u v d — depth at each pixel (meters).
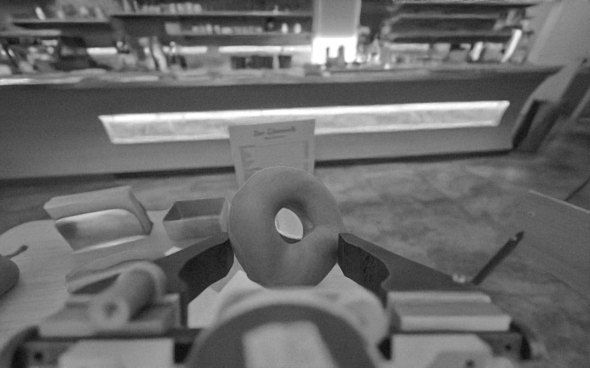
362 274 0.130
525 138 2.571
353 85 1.994
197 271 0.117
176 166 2.185
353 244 0.136
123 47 3.173
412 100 2.184
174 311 0.076
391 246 1.347
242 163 0.351
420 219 1.572
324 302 0.055
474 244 1.351
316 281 0.151
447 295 0.082
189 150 2.181
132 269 0.075
